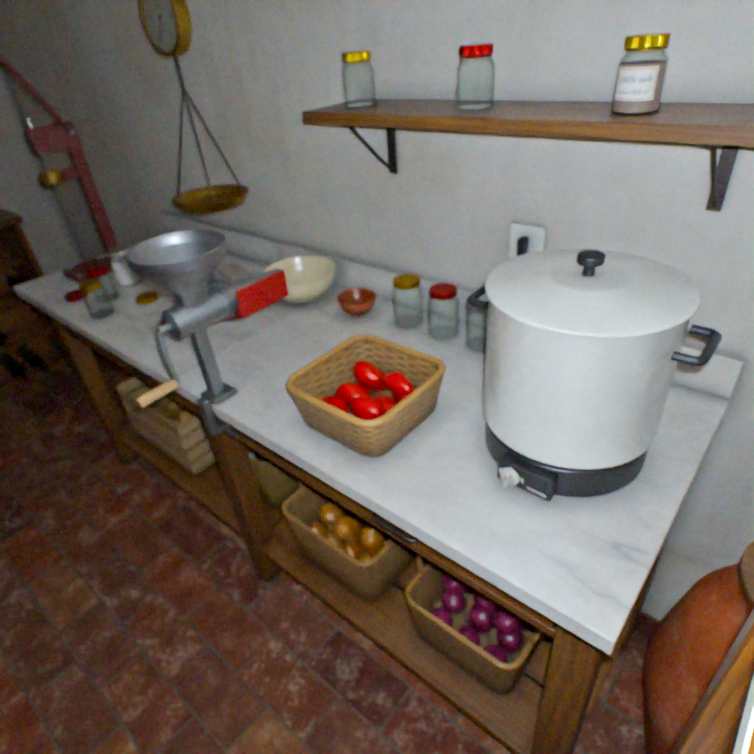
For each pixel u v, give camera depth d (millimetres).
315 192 1569
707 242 960
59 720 1486
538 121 859
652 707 1035
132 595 1805
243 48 1479
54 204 2960
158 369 1329
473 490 906
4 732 1471
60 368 3147
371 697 1469
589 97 972
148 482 2263
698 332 766
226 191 1708
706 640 904
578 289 753
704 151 897
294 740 1395
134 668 1593
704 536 1264
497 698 1269
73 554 1973
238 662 1581
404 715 1425
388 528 976
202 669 1573
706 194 925
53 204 2956
